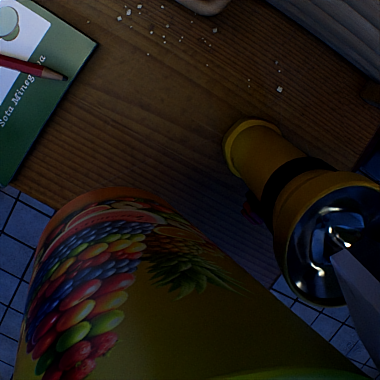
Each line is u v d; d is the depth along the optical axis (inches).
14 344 53.31
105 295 3.52
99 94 11.96
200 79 12.09
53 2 11.07
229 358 2.48
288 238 6.70
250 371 2.32
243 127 12.01
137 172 12.73
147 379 2.39
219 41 11.81
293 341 2.79
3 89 11.04
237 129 12.07
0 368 54.37
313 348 2.78
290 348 2.67
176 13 11.48
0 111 11.21
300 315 55.71
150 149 12.56
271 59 12.08
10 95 11.11
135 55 11.73
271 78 12.25
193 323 2.90
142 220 5.20
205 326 2.85
